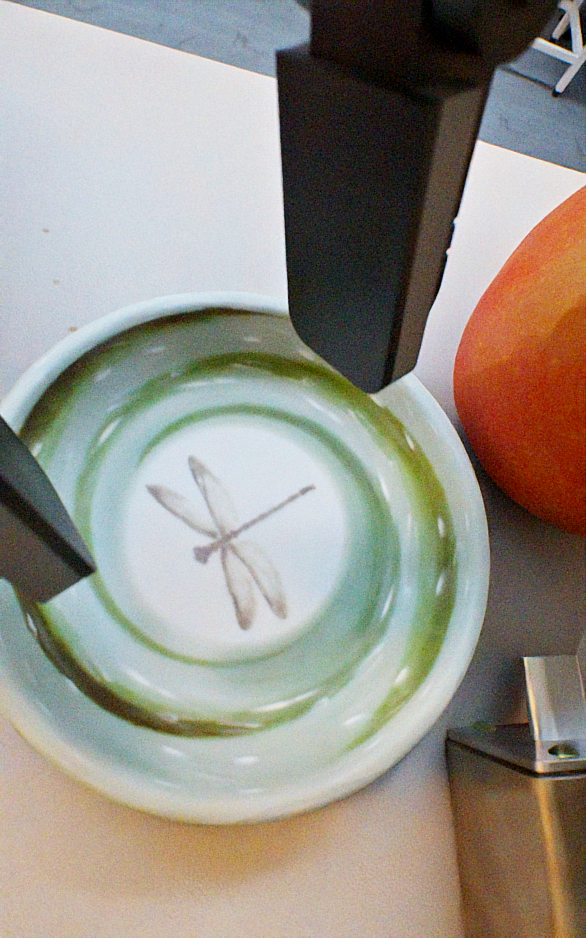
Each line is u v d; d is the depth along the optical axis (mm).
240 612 93
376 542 102
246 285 128
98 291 118
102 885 82
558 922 70
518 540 121
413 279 54
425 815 96
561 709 92
